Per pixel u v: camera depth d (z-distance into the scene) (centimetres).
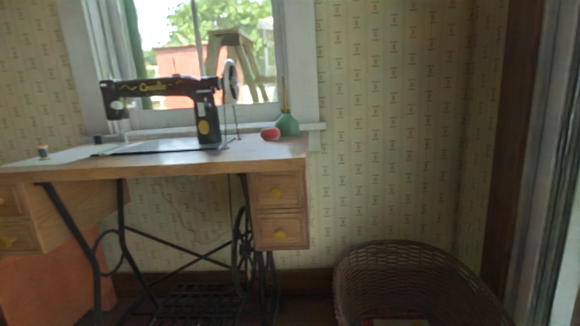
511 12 76.5
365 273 124.7
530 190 77.1
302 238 70.6
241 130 108.1
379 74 105.0
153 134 110.4
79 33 105.1
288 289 129.0
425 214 117.9
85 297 115.3
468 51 101.2
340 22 101.2
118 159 74.8
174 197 122.2
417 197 116.2
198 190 120.8
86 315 126.2
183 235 126.7
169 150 79.3
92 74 108.8
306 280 127.2
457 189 114.4
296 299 128.6
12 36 108.6
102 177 67.2
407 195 116.2
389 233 121.0
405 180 114.7
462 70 103.0
